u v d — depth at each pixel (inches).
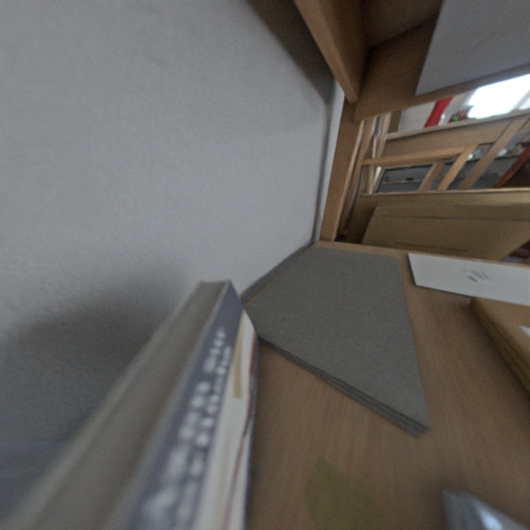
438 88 11.52
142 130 5.43
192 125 6.61
